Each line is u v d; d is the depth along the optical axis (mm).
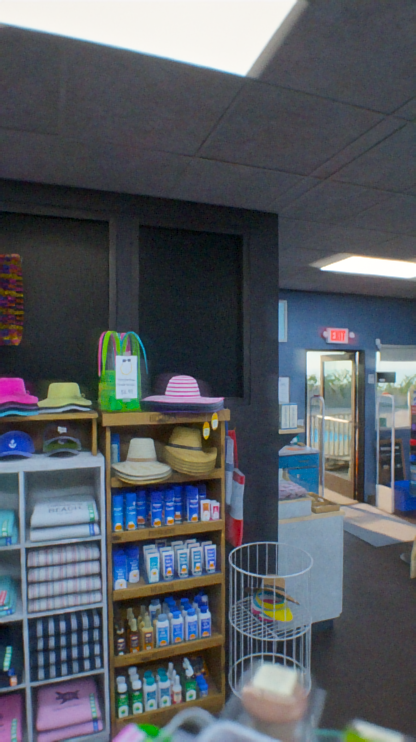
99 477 2152
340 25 1249
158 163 2151
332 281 5097
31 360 2395
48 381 2426
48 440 2105
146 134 1867
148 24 1236
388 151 2012
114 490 2241
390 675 2591
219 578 2277
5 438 2042
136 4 1161
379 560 4220
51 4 1153
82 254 2479
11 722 2025
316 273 4669
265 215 2811
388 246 3620
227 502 2330
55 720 2024
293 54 1377
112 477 2089
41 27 1236
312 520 3009
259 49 1342
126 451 2440
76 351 2475
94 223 2499
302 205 2710
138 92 1572
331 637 2995
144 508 2235
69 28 1244
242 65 1418
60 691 2202
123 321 2513
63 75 1462
